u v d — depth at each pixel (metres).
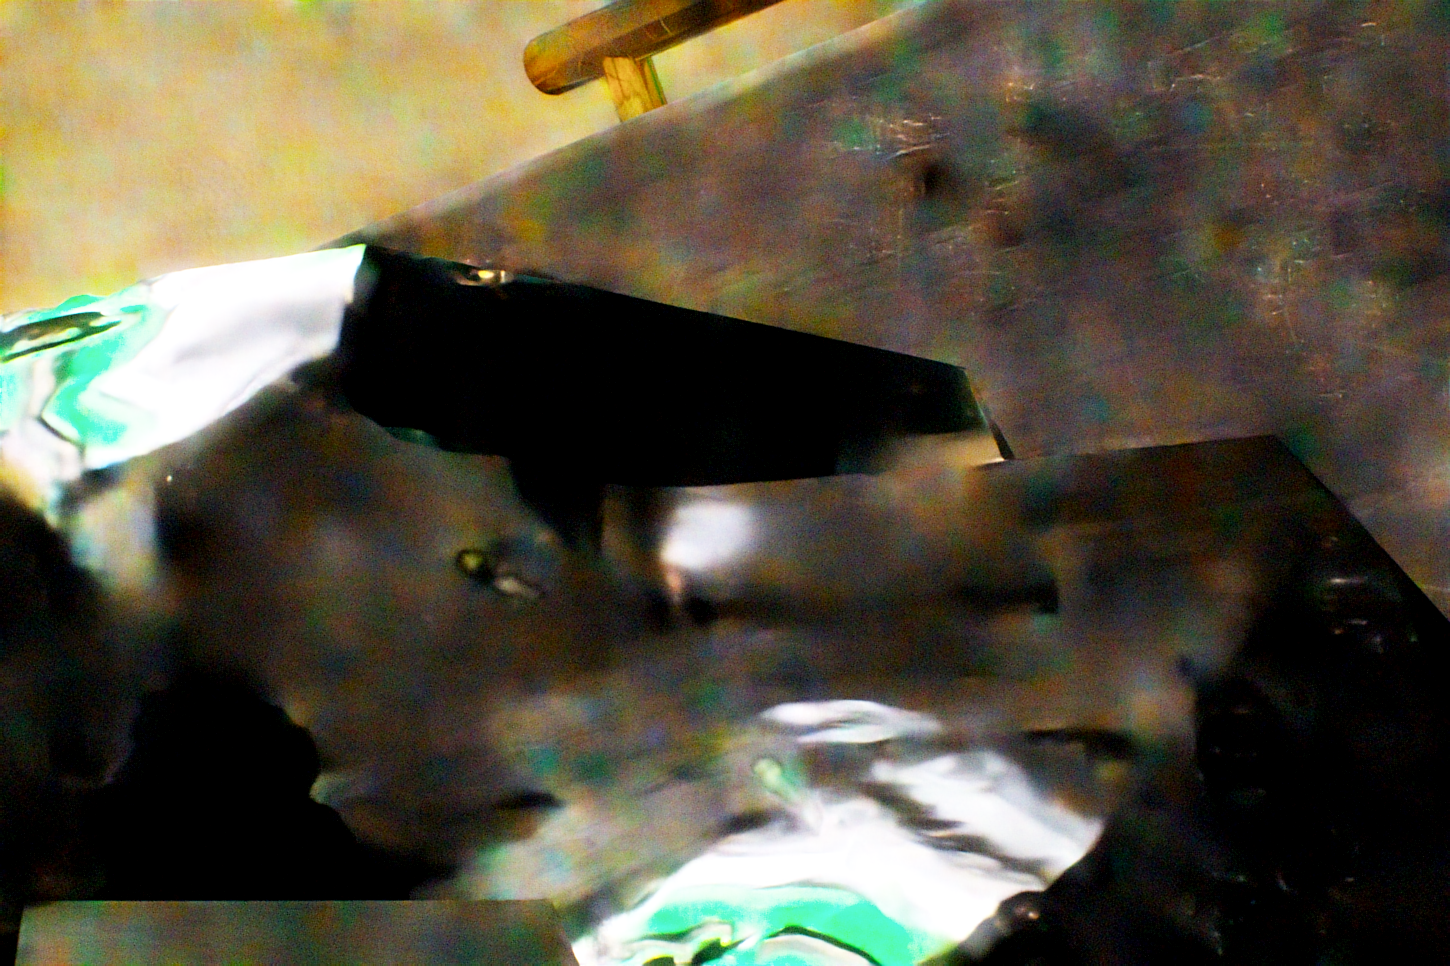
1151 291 0.374
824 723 0.108
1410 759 0.100
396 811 0.115
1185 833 0.099
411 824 0.114
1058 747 0.102
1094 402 0.383
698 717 0.110
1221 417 0.372
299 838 0.116
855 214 0.399
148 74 1.049
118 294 0.132
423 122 1.130
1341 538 0.102
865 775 0.106
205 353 0.127
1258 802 0.100
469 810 0.113
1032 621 0.106
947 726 0.105
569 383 0.125
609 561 0.116
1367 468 0.361
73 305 0.133
